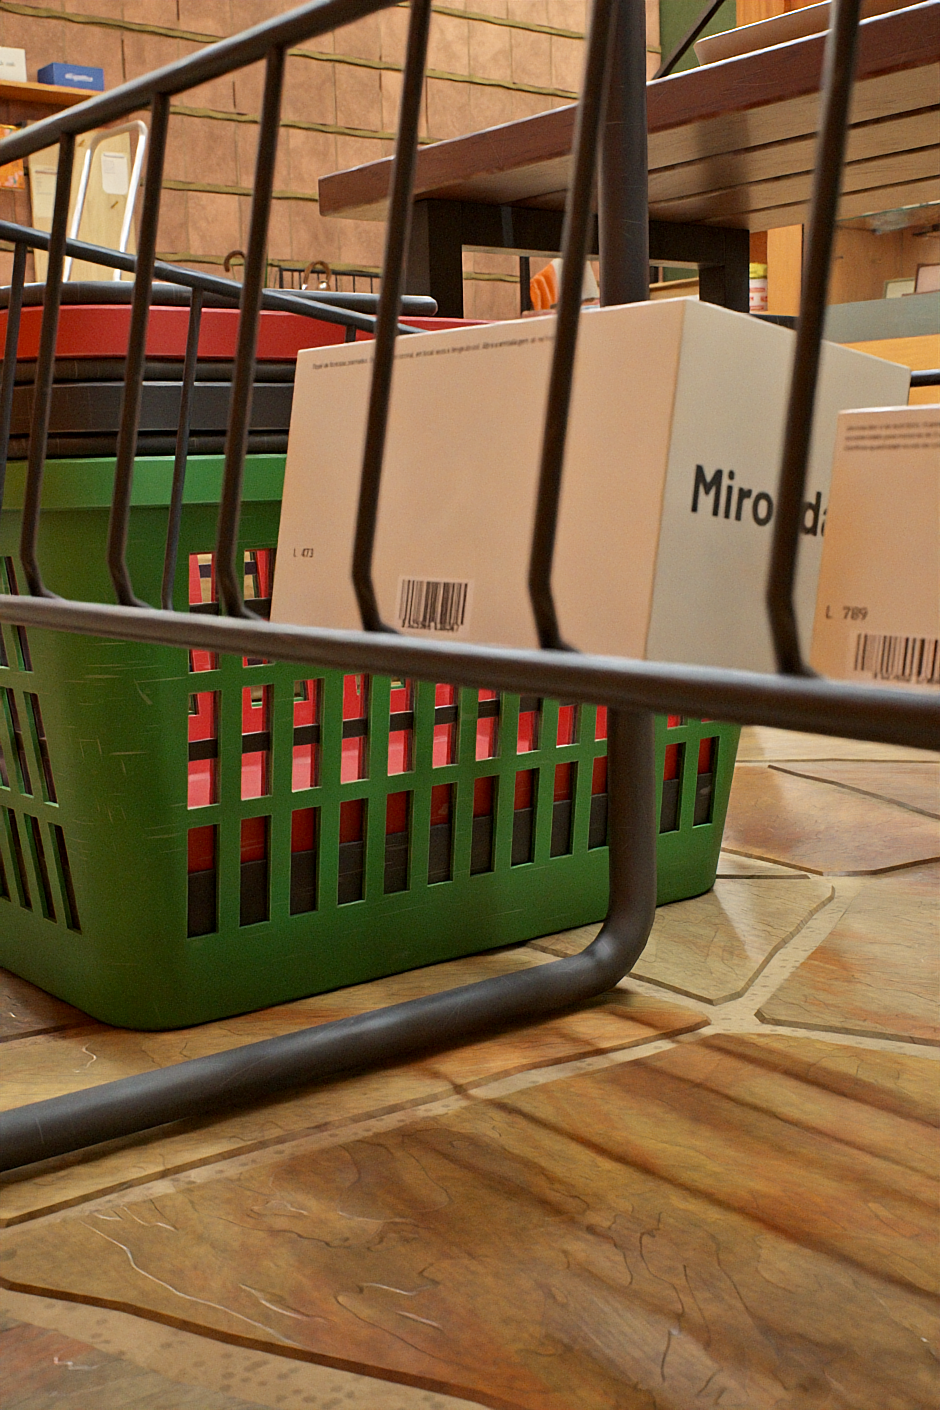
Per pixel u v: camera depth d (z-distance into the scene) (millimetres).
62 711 630
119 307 576
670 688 209
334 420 484
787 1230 478
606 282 654
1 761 703
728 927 792
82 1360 419
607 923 693
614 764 682
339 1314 438
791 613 198
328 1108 580
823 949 752
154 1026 663
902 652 339
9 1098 598
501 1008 643
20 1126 524
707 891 859
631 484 383
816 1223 482
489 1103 581
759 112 893
